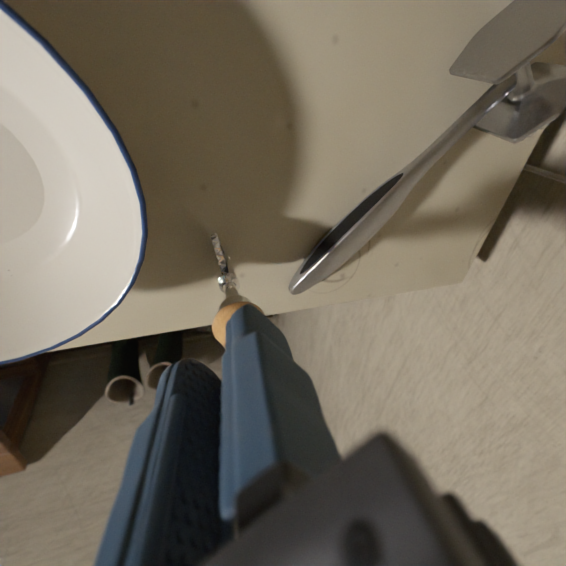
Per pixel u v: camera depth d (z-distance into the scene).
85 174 0.141
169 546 0.066
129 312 0.214
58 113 0.121
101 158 0.128
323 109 0.183
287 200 0.209
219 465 0.093
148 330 0.229
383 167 0.223
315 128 0.188
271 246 0.226
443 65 0.195
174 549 0.065
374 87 0.187
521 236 0.371
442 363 0.512
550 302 0.349
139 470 0.077
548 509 0.376
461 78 0.205
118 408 1.026
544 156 0.339
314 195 0.215
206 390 0.115
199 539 0.071
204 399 0.110
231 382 0.080
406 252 0.287
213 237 0.182
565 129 0.318
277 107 0.173
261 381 0.072
